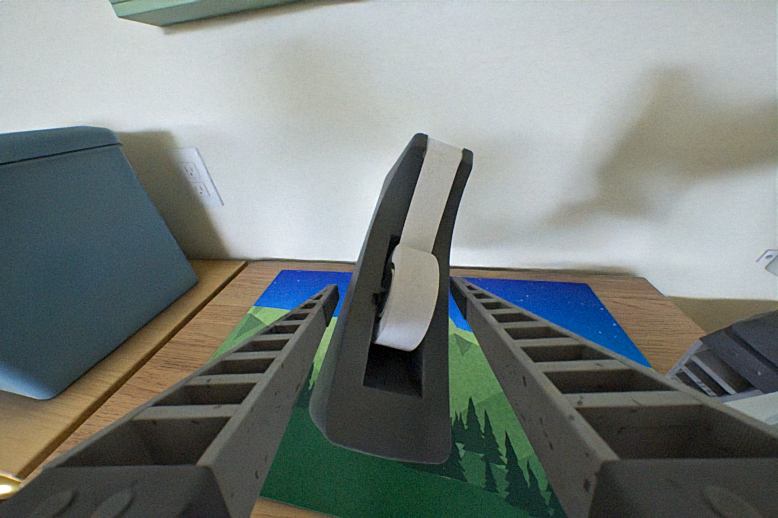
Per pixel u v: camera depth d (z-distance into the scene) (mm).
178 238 604
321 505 217
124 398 319
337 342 114
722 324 471
